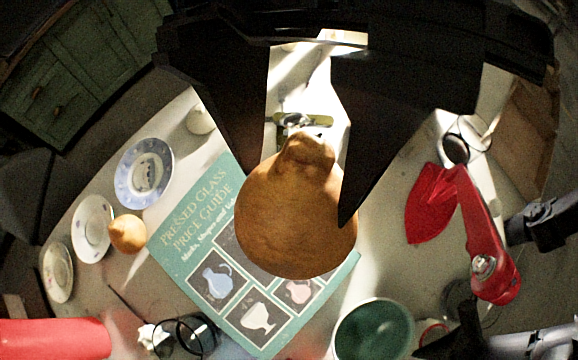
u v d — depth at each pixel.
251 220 0.115
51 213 0.645
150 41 1.332
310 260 0.112
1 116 0.952
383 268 0.356
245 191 0.125
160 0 1.130
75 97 1.153
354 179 0.082
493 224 0.153
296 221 0.108
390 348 0.282
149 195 0.410
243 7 0.060
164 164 0.427
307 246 0.109
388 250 0.364
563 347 0.063
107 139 1.389
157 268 0.378
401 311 0.285
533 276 0.887
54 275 0.372
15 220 0.461
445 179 0.366
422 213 0.372
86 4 0.773
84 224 0.406
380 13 0.052
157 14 1.206
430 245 0.359
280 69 0.493
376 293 0.344
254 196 0.117
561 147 1.124
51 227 0.640
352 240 0.124
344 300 0.345
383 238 0.371
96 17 0.890
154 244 0.365
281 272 0.120
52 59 0.831
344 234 0.116
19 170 0.480
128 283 0.371
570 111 1.231
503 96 0.446
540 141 0.395
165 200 0.417
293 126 0.410
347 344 0.301
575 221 0.170
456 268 0.341
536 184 0.349
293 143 0.114
